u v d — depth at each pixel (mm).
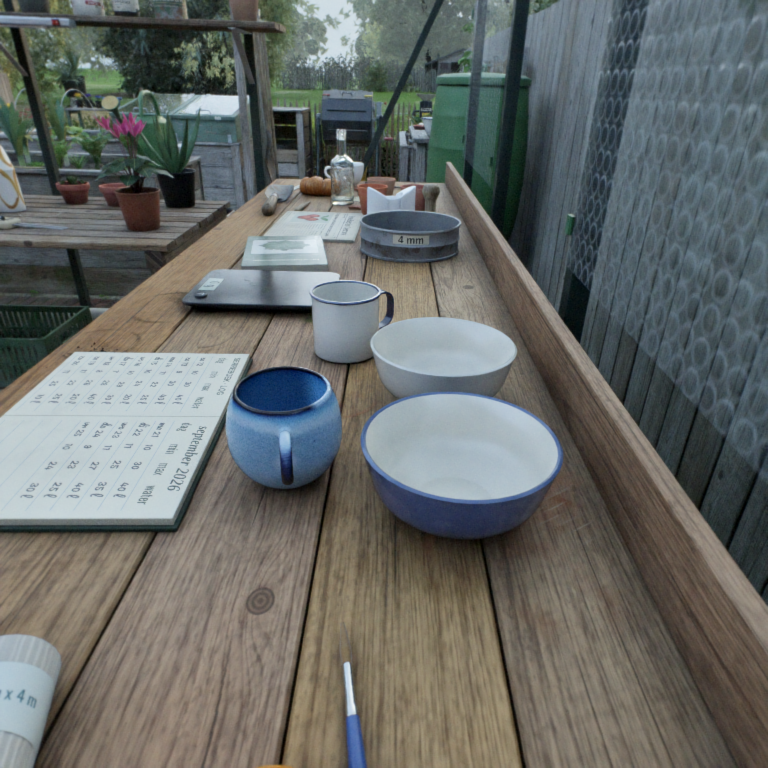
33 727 269
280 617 360
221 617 359
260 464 434
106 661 331
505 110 1320
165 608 364
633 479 413
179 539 419
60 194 2097
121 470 473
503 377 557
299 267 998
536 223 3440
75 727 297
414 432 490
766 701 267
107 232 1580
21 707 268
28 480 459
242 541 419
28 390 613
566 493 478
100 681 320
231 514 445
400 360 640
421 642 346
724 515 1460
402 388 549
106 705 308
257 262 1003
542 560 409
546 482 381
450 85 3077
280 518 442
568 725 304
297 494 468
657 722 307
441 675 327
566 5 2964
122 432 524
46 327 2031
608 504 458
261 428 423
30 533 422
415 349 652
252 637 347
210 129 4776
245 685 319
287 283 904
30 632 347
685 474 1654
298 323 802
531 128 3638
